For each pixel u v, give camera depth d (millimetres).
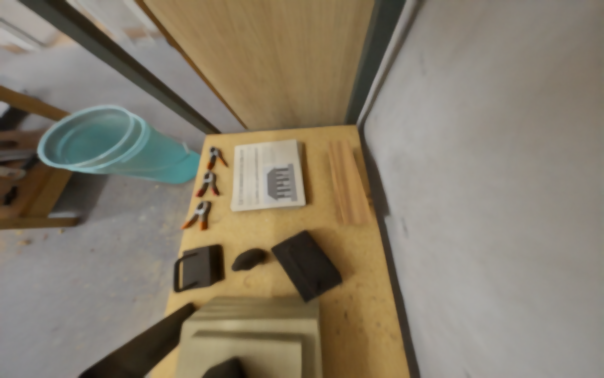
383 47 244
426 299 240
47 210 563
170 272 526
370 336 278
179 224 586
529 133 111
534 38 105
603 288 86
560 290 102
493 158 134
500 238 134
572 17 89
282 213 372
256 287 319
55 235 609
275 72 366
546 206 105
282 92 425
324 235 346
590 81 85
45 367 457
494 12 125
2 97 493
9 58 1161
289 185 376
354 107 379
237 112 499
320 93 434
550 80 99
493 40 127
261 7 252
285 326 236
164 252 552
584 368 95
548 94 100
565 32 92
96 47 230
